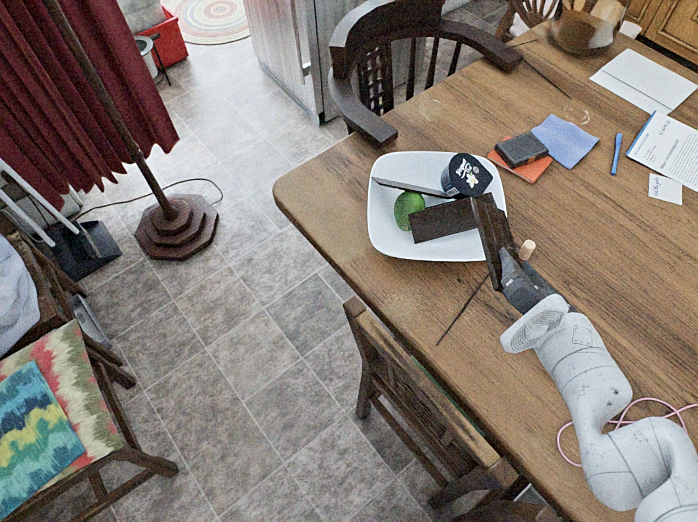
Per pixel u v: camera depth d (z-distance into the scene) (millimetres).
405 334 927
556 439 815
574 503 761
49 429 1086
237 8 2850
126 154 1925
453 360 895
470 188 1021
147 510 1438
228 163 2185
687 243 1017
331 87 1253
